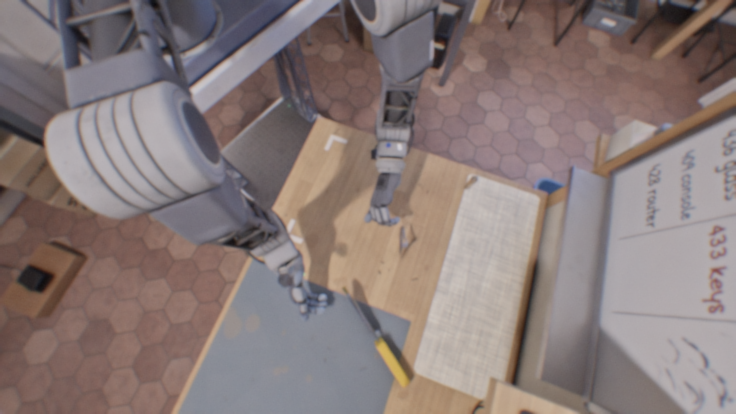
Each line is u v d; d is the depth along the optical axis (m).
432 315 0.704
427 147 1.754
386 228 0.774
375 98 1.863
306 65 1.942
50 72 1.640
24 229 1.565
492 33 2.053
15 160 1.240
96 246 1.541
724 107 0.404
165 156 0.220
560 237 0.534
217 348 0.675
